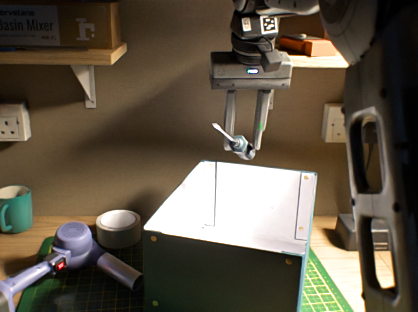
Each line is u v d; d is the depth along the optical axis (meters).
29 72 1.028
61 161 1.102
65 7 0.846
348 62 0.293
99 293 0.847
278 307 0.692
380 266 0.956
